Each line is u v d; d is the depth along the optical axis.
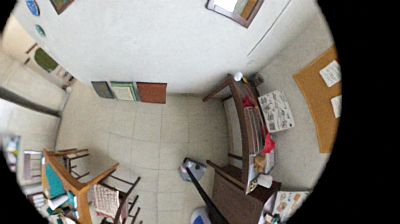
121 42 0.438
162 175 0.664
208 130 1.007
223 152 0.805
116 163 0.673
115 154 0.743
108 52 0.502
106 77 0.859
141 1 0.210
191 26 0.340
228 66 0.586
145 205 0.347
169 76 0.838
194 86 1.007
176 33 0.397
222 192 0.310
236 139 0.763
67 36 0.216
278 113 0.231
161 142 0.916
